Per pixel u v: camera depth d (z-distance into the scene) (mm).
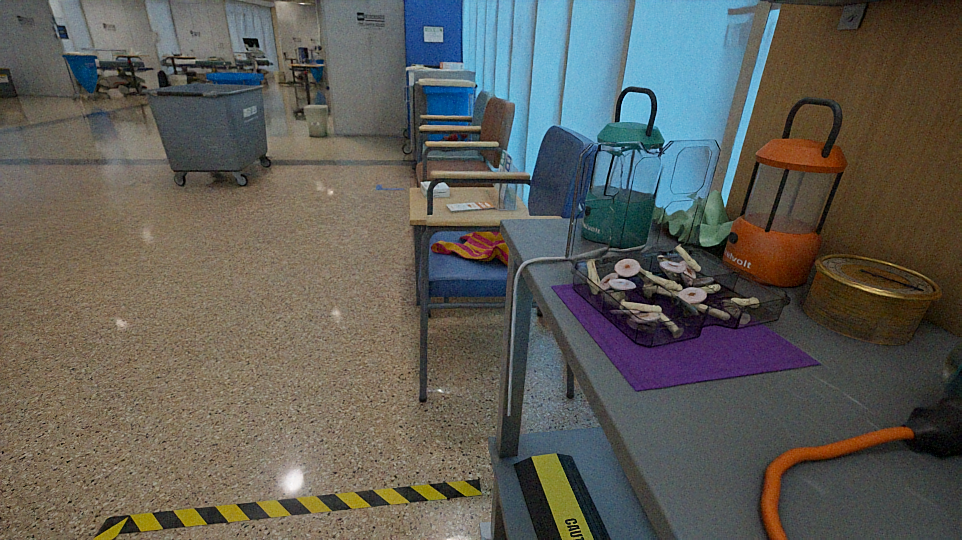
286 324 1935
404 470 1274
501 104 2546
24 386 1533
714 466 317
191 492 1189
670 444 334
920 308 449
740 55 924
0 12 9169
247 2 17727
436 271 1414
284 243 2751
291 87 14749
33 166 4248
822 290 495
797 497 296
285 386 1577
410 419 1454
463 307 1385
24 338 1781
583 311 506
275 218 3156
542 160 1670
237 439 1355
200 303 2071
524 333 829
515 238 708
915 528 279
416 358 1749
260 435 1373
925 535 275
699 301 496
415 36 4846
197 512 1137
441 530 1116
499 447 951
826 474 314
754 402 379
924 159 515
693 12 1072
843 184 613
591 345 447
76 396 1498
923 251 519
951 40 486
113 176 4021
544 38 2251
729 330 479
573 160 1322
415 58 4935
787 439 342
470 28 4887
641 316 463
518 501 864
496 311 2095
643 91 617
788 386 399
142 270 2355
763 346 453
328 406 1495
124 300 2072
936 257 507
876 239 572
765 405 376
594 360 425
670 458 322
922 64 515
